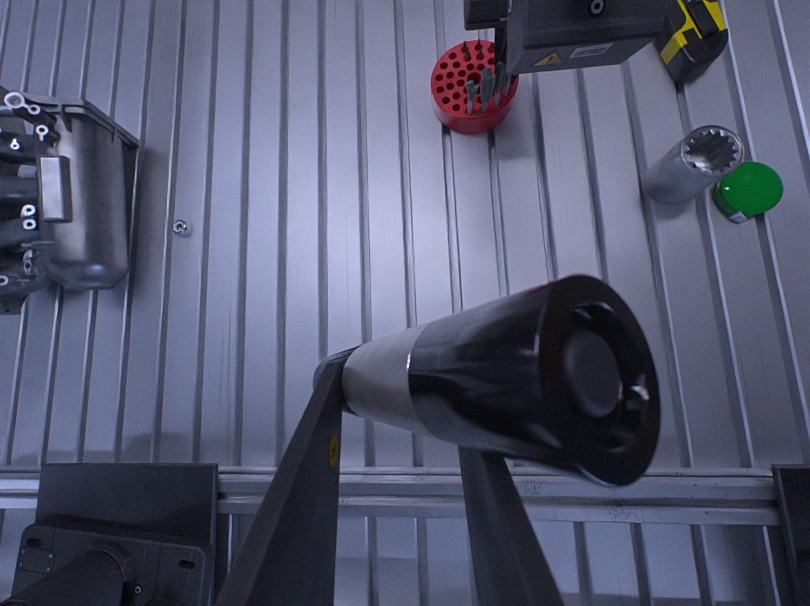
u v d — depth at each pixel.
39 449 0.335
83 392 0.338
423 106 0.329
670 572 0.249
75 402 0.336
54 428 0.336
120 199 0.330
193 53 0.377
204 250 0.345
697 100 0.294
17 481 0.299
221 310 0.328
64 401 0.338
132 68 0.386
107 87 0.387
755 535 0.253
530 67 0.164
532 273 0.293
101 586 0.236
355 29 0.353
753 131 0.284
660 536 0.253
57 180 0.287
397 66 0.343
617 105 0.303
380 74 0.341
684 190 0.260
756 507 0.225
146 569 0.256
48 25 0.413
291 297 0.320
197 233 0.344
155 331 0.335
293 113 0.348
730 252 0.274
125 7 0.400
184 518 0.268
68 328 0.349
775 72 0.288
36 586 0.219
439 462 0.282
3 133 0.315
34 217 0.305
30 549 0.271
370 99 0.338
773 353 0.260
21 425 0.341
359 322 0.308
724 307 0.270
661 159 0.269
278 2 0.370
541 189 0.314
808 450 0.251
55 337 0.353
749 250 0.272
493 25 0.215
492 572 0.059
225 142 0.355
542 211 0.311
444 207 0.312
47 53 0.407
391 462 0.287
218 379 0.319
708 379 0.263
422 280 0.305
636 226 0.287
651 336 0.273
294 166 0.339
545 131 0.309
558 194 0.299
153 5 0.401
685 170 0.244
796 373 0.257
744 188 0.267
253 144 0.350
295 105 0.349
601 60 0.163
